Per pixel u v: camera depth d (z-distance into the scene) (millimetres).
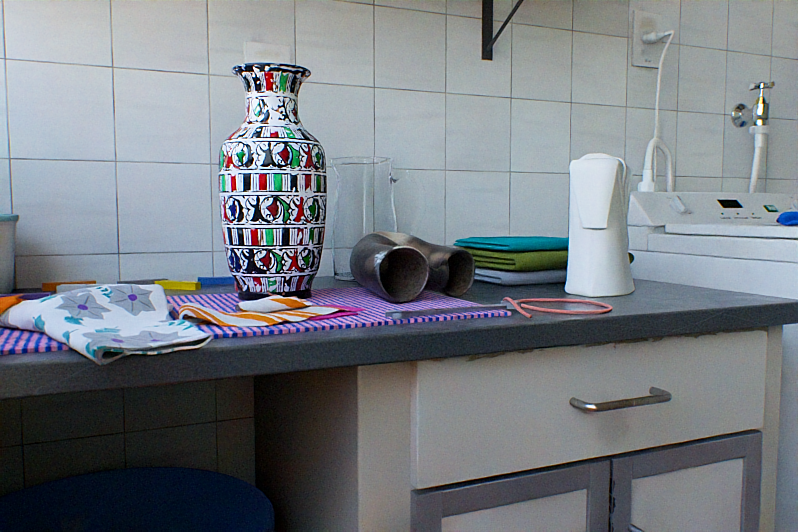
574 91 1453
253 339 641
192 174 1154
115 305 682
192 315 682
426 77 1313
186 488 1050
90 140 1087
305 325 694
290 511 991
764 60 1671
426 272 873
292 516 981
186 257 1159
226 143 863
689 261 1241
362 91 1263
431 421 719
